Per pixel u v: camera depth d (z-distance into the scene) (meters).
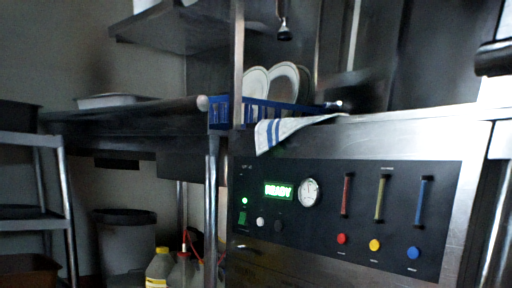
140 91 2.393
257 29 2.001
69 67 2.168
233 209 1.161
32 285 1.909
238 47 1.067
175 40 2.165
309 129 0.912
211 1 1.826
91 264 2.451
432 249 0.737
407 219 0.764
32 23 2.049
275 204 1.026
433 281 0.744
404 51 1.420
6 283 1.845
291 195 0.974
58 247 2.324
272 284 1.079
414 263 0.766
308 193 0.930
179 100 1.126
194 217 2.677
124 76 2.327
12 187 2.138
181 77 2.515
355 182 0.838
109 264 2.260
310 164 0.922
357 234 0.851
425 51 1.370
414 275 0.769
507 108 0.576
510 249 0.627
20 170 2.141
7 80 2.037
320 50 1.741
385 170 0.785
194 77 2.444
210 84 2.337
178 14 1.785
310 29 1.768
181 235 2.656
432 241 0.735
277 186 1.006
